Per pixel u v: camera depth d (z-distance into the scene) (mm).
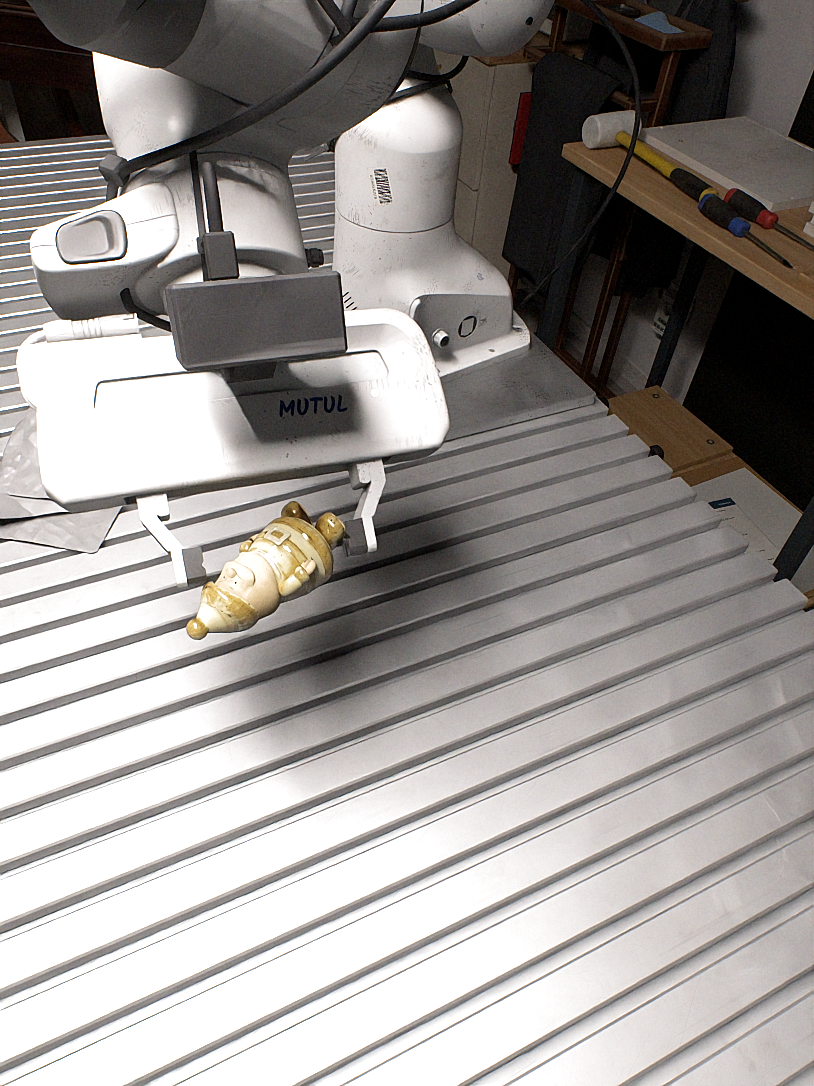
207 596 370
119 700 524
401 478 697
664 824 492
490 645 590
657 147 1505
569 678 559
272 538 388
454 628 584
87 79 1960
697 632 596
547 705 544
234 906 449
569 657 587
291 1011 413
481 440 742
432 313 745
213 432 377
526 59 1928
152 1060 386
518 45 560
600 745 537
